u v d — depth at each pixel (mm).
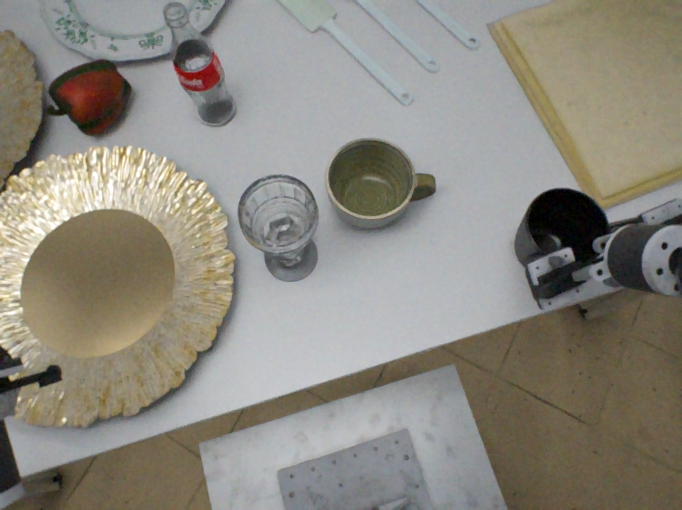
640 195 630
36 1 730
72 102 596
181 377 540
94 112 613
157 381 543
